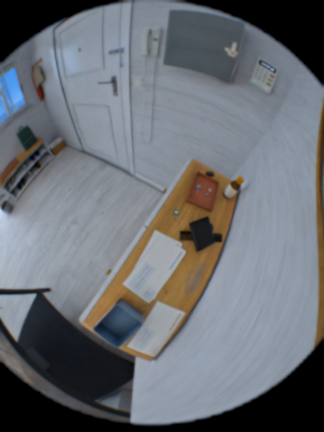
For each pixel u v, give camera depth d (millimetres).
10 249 1031
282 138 263
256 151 515
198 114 606
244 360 68
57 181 1510
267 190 316
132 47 318
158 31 173
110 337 263
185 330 301
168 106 655
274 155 315
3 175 979
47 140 1609
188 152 895
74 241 1205
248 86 293
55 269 1055
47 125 1417
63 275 1043
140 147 1121
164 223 479
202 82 417
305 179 142
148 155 1158
